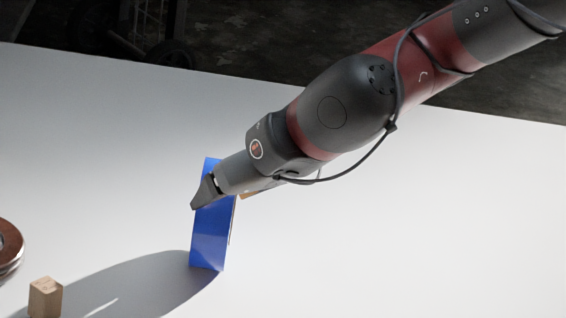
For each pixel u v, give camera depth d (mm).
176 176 2267
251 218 2196
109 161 2278
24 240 2017
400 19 4692
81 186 2208
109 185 2221
